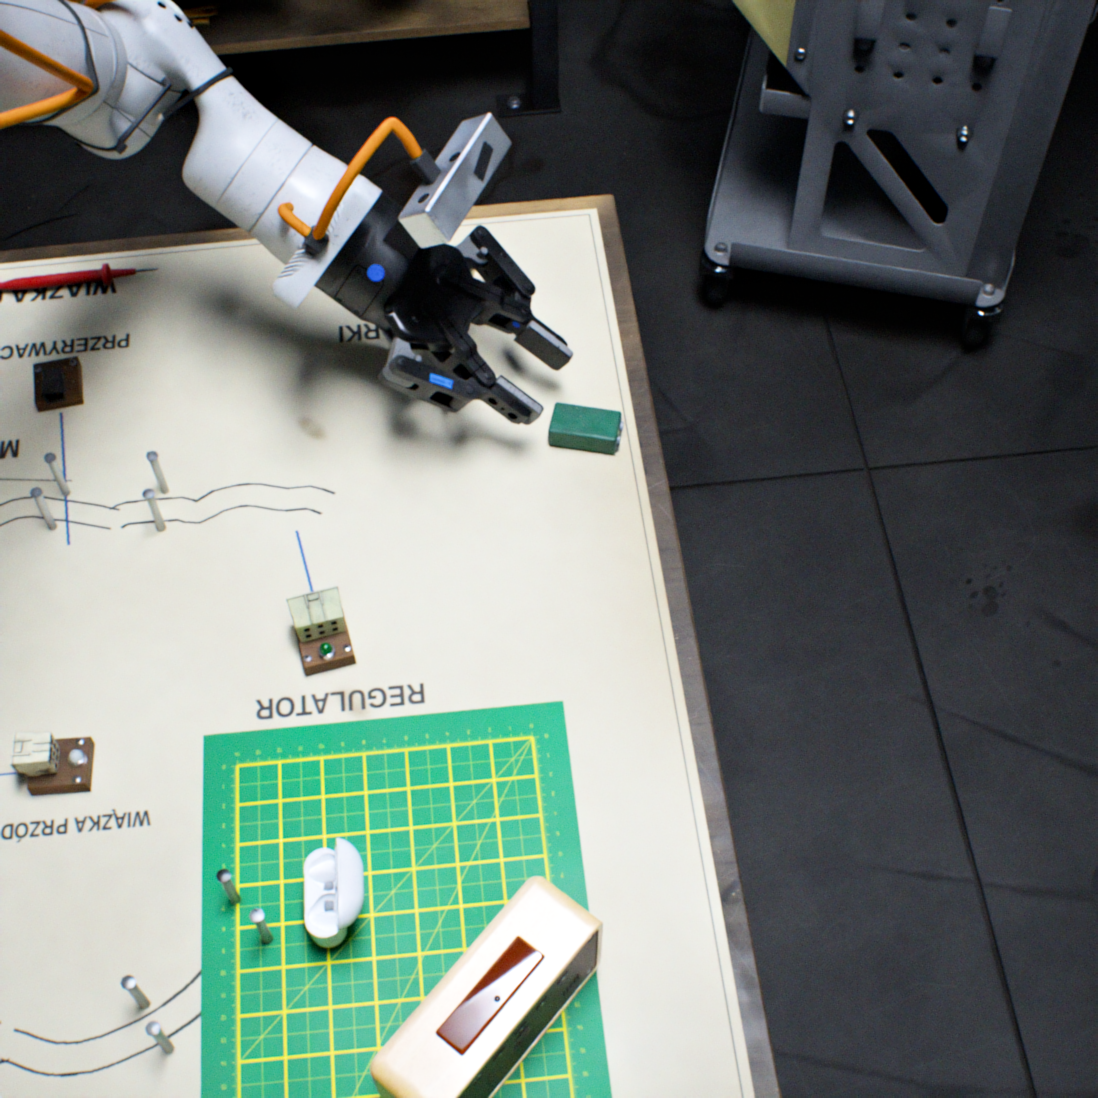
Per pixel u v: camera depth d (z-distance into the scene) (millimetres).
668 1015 854
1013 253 2020
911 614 1917
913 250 2024
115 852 908
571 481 1050
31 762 904
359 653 979
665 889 893
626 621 990
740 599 1931
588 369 1102
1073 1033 1635
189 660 977
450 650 980
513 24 2267
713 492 2019
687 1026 850
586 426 1052
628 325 1125
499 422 1077
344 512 1037
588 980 862
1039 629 1904
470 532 1028
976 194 1921
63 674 972
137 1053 844
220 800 923
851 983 1668
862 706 1849
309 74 2467
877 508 2008
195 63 934
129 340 1121
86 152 2376
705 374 2125
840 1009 1652
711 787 928
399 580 1008
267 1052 841
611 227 1178
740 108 2235
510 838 909
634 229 2274
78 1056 843
